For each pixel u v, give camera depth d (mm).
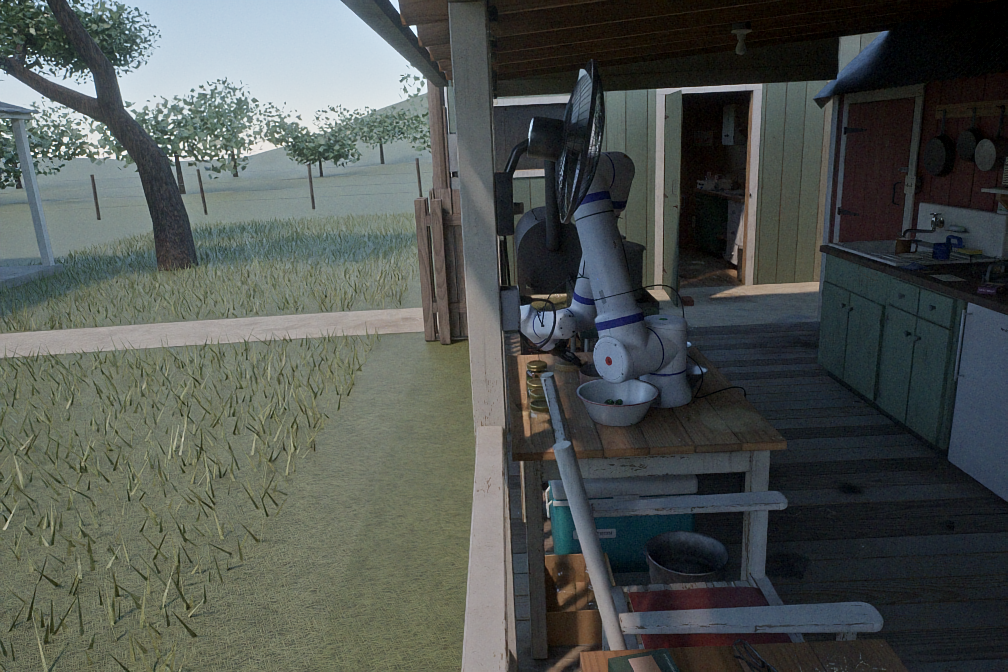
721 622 1470
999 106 3819
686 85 5674
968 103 4110
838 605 1504
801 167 7488
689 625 1467
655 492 2684
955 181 4290
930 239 4464
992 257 3884
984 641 2330
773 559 2828
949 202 4356
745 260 7740
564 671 2291
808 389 4634
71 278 10593
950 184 4341
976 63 3983
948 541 2891
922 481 3381
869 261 4024
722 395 2491
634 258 3735
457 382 5148
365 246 12290
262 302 7871
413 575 2864
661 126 7349
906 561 2774
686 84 5672
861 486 3363
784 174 7497
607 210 2286
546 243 4552
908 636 2370
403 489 3585
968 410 3310
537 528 2220
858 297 4213
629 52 5032
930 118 4507
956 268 3715
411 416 4546
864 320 4156
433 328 6207
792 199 7566
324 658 2421
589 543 1446
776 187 7532
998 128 3857
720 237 9264
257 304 7900
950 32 4616
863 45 7161
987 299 3057
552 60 5044
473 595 1232
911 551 2836
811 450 3762
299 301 8192
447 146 5838
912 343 3676
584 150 1619
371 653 2434
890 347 3888
